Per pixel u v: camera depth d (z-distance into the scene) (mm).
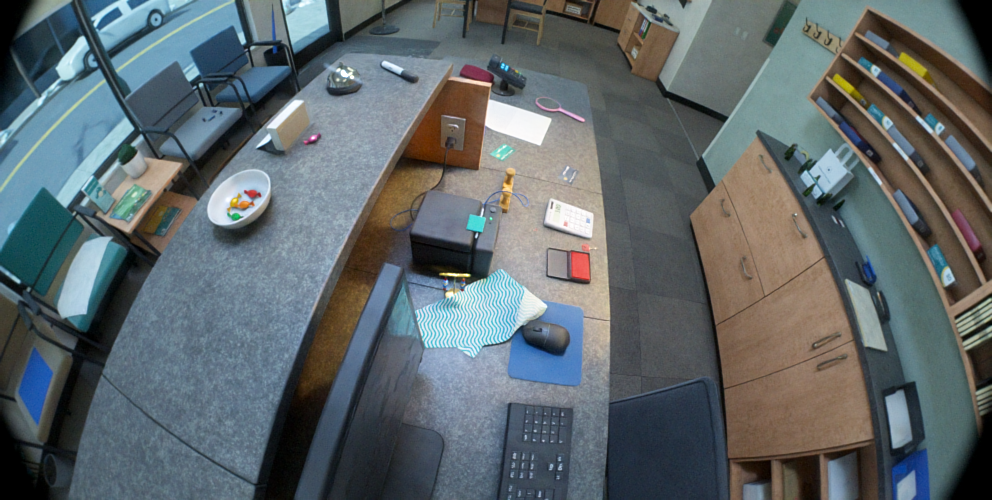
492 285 718
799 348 894
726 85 2995
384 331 267
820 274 868
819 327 819
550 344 643
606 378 644
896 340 608
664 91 3370
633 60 3740
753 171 1374
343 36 3125
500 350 655
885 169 744
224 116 1424
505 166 996
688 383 557
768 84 1617
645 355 1443
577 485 502
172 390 225
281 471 428
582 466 526
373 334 250
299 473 436
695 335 1540
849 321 675
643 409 665
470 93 745
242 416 237
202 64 1362
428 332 654
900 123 627
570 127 1196
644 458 599
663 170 2394
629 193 2136
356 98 577
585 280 770
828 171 1018
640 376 1375
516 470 493
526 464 502
